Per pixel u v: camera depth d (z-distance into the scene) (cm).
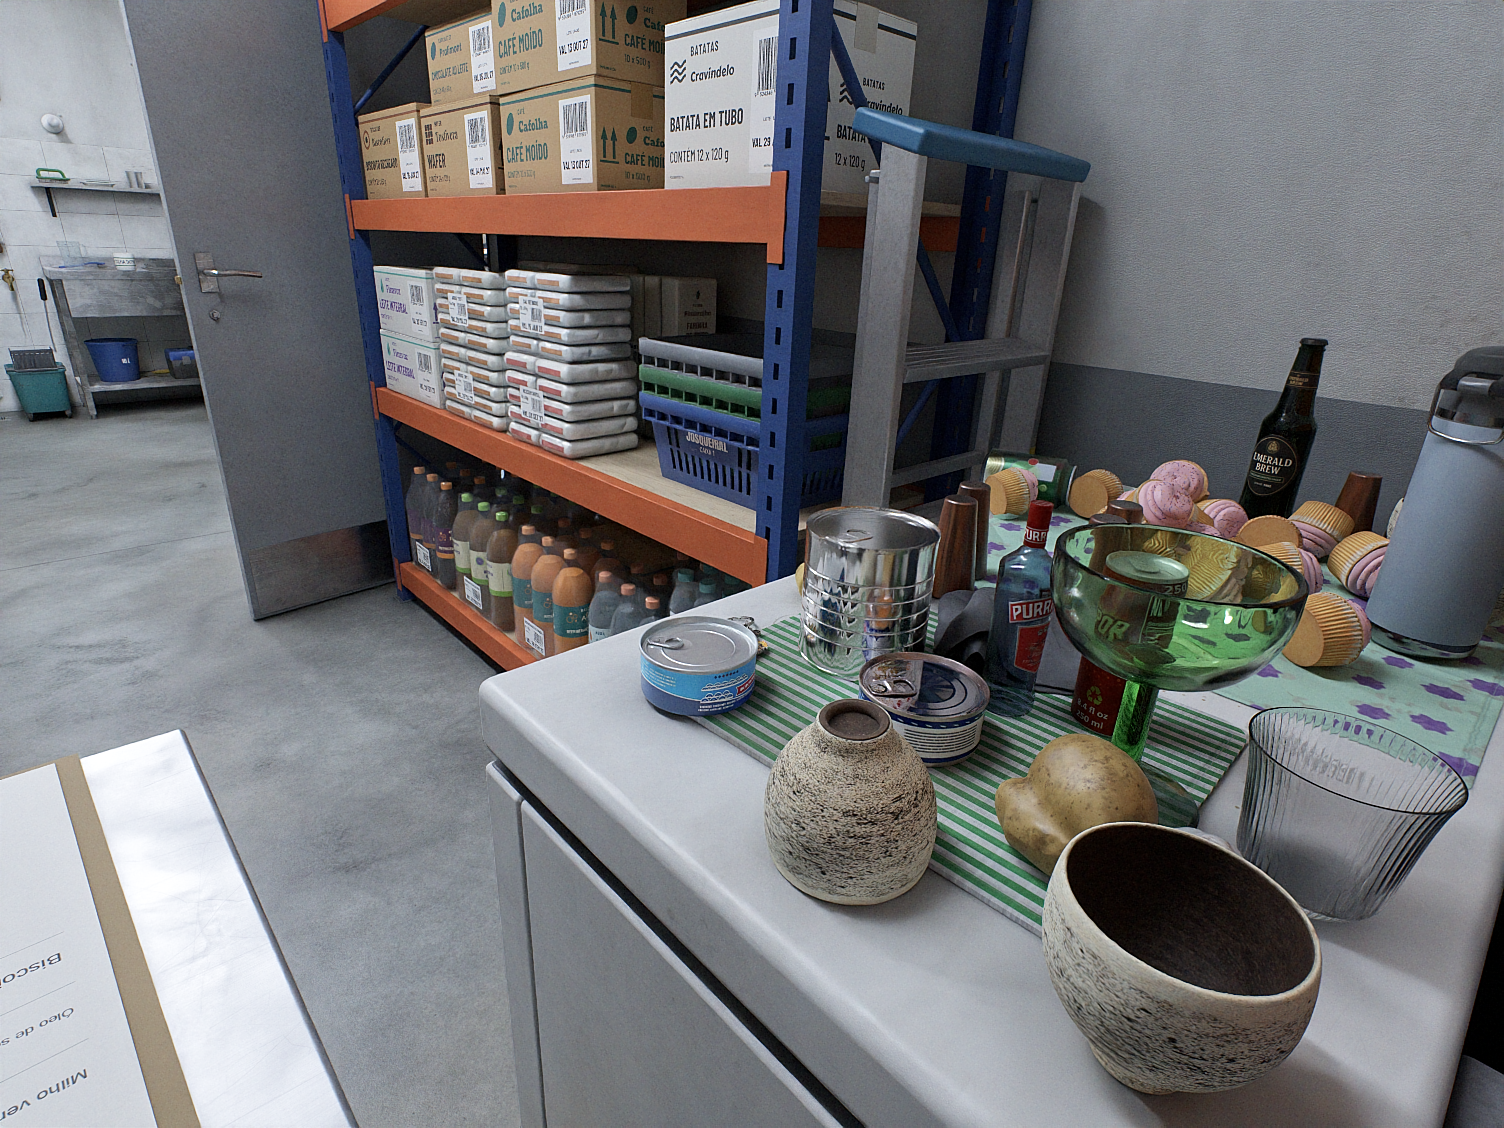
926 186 145.2
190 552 300.9
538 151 153.7
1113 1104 31.4
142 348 544.2
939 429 151.7
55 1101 24.8
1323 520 87.7
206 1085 25.8
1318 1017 35.3
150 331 544.4
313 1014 125.8
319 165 228.6
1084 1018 29.8
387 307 226.3
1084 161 117.9
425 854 159.0
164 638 237.9
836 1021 35.4
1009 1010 35.1
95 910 31.7
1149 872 35.2
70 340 477.9
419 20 216.4
